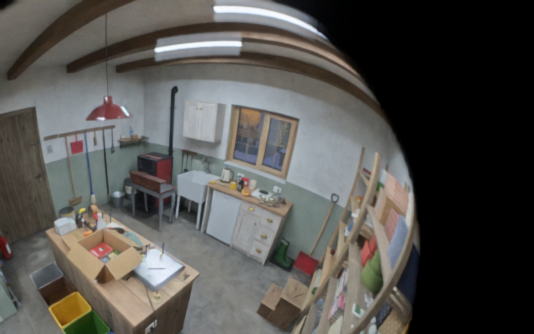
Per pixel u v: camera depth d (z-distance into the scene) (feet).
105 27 4.001
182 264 5.571
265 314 7.215
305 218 8.622
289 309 6.296
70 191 12.577
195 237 11.590
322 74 3.674
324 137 6.299
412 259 0.932
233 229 10.224
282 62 4.577
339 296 3.736
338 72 2.833
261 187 9.831
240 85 7.976
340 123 5.349
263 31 2.599
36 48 3.914
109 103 4.046
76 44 5.284
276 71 6.302
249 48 4.783
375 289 2.675
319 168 7.126
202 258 10.193
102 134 12.143
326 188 7.230
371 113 3.496
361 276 3.106
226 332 6.984
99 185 13.894
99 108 3.961
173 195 11.342
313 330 4.816
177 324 6.509
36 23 2.659
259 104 7.843
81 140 11.192
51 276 8.122
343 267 4.874
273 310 6.787
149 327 4.963
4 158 8.874
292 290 6.522
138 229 12.225
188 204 14.215
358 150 5.203
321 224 8.055
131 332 4.579
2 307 7.001
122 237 5.842
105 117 3.900
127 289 5.047
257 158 9.694
